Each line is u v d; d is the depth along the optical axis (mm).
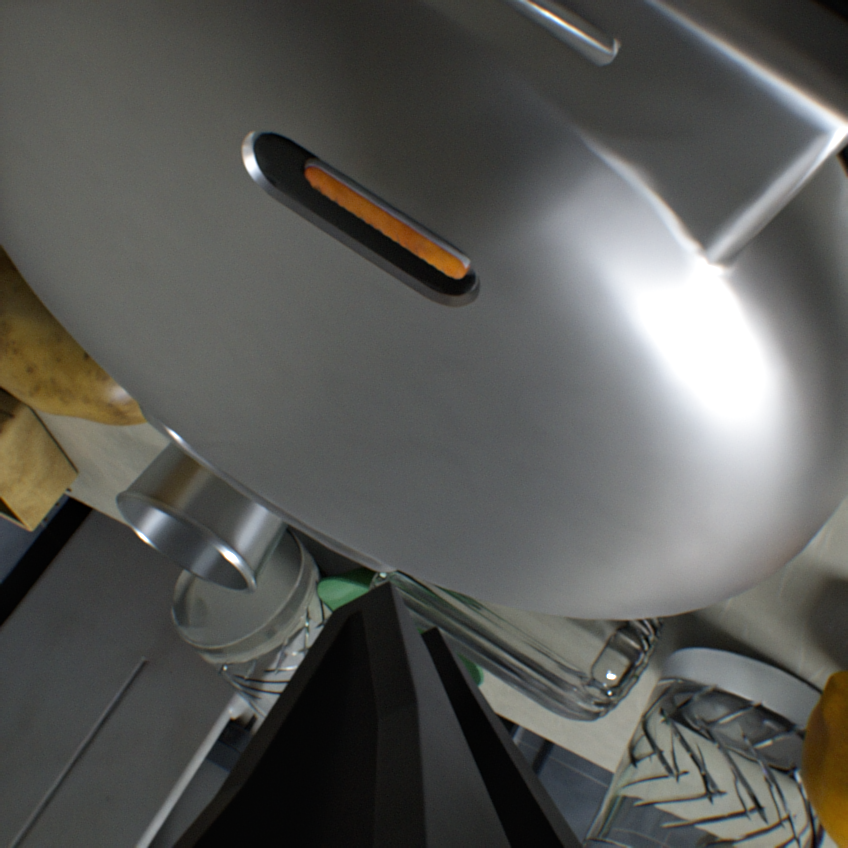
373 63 149
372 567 345
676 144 139
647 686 518
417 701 114
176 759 1280
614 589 237
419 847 83
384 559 299
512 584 262
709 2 125
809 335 164
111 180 202
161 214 202
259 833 121
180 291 224
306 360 219
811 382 170
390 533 274
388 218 166
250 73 159
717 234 148
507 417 196
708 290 157
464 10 140
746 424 174
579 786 2289
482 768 136
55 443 710
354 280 185
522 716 667
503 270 164
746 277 156
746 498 189
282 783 127
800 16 128
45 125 200
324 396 229
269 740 129
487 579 268
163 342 250
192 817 1534
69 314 270
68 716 1324
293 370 226
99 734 1307
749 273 156
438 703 122
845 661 396
